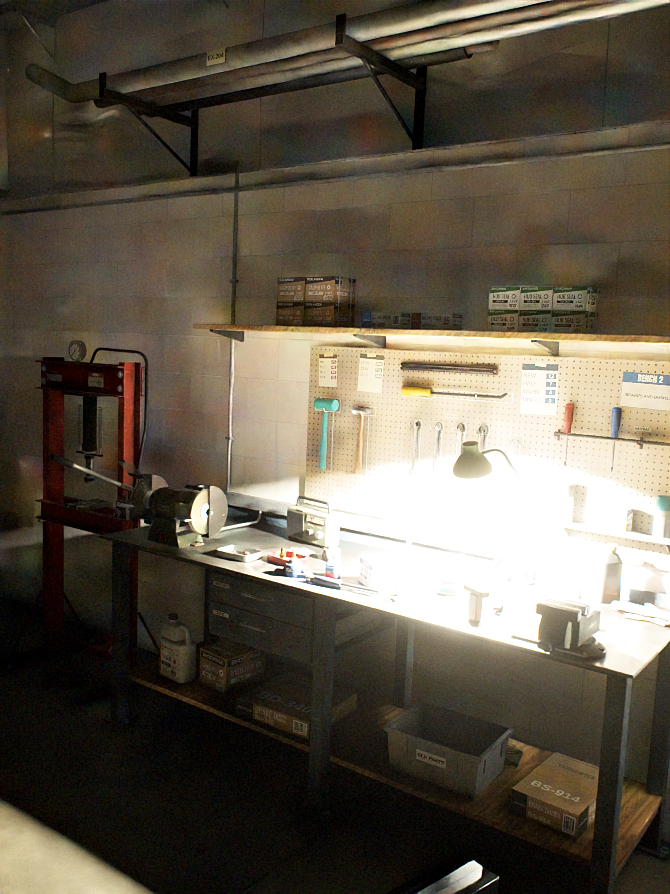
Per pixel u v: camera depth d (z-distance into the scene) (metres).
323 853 2.956
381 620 3.658
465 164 3.374
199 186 4.295
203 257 4.316
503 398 3.358
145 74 3.840
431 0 2.962
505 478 3.378
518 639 2.426
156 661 4.067
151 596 4.755
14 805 3.173
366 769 3.114
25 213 5.195
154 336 4.580
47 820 3.084
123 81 3.934
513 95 3.418
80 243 4.899
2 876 2.756
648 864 2.974
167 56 4.548
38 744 3.651
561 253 3.192
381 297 3.689
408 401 3.623
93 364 4.176
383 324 3.469
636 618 2.879
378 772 3.096
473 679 3.557
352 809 3.245
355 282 3.674
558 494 3.250
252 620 3.303
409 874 2.859
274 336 4.071
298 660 3.202
